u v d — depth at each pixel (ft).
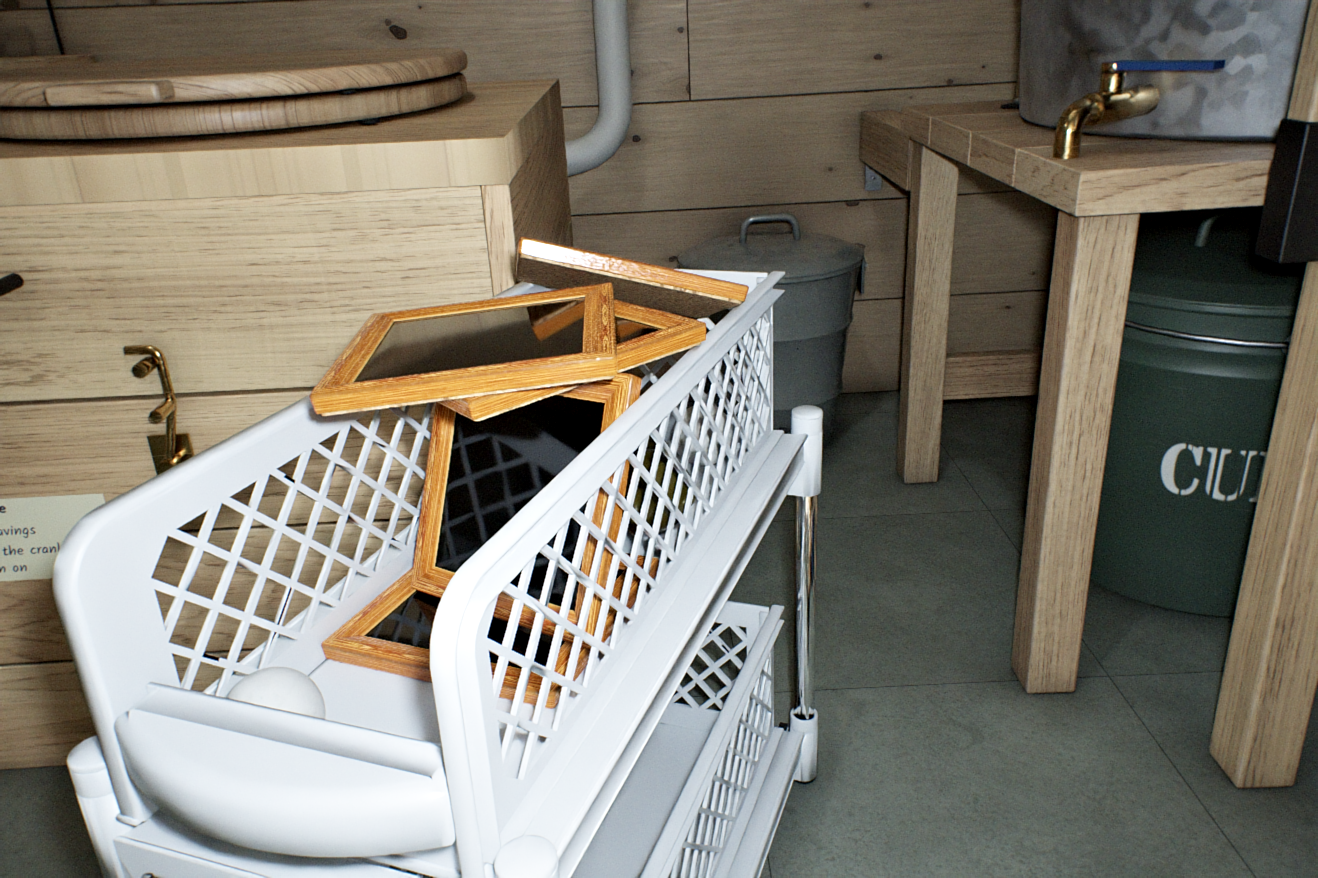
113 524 1.151
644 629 1.484
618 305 1.613
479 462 1.570
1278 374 2.711
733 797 2.294
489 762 1.041
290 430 1.405
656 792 2.320
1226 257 2.905
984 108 3.385
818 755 2.585
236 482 1.320
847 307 4.072
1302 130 1.942
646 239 4.600
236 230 2.173
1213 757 2.513
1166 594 3.093
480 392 1.282
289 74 2.299
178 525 1.238
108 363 2.280
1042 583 2.633
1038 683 2.754
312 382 2.307
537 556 1.491
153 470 2.382
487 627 1.057
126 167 2.119
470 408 1.287
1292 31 2.277
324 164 2.124
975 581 3.305
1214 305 2.685
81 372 2.286
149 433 2.346
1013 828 2.338
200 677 2.605
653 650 1.447
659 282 1.679
